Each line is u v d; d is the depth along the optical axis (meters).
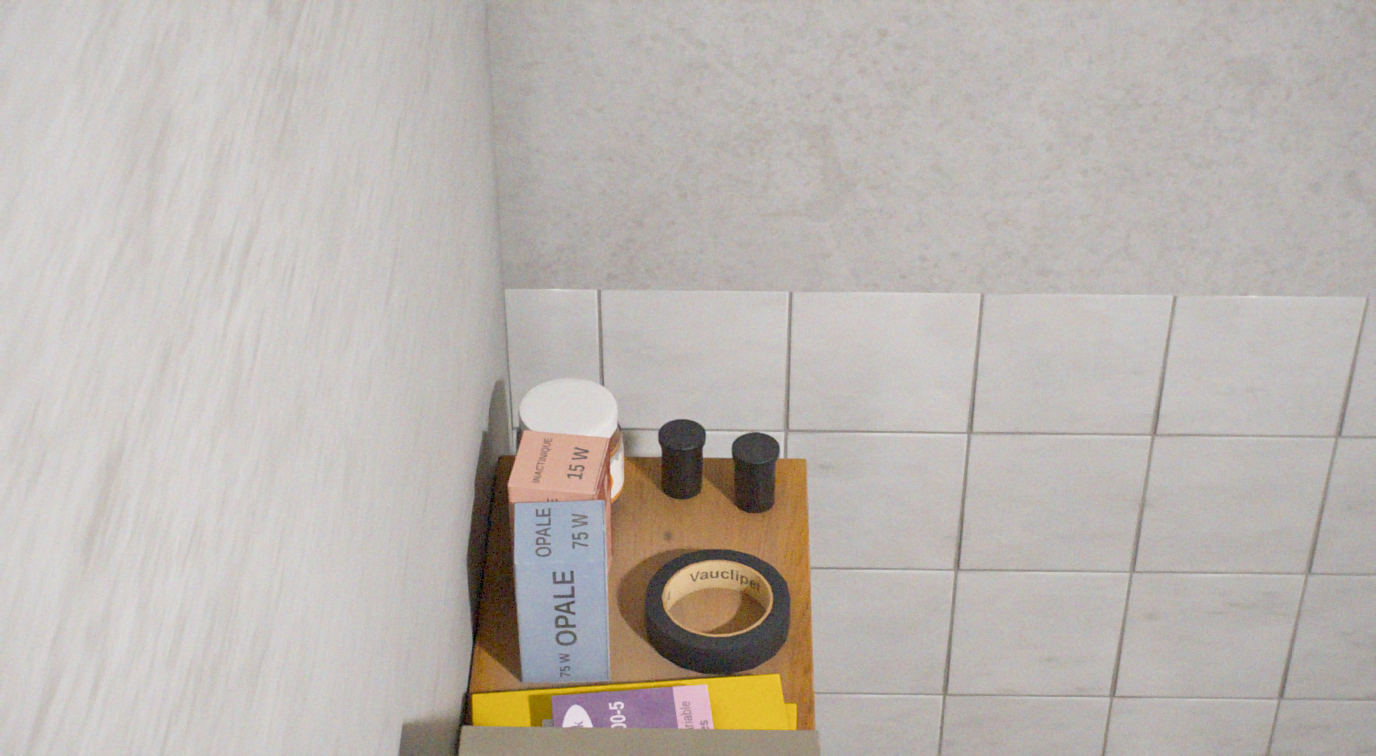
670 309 1.892
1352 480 1.990
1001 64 1.746
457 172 1.551
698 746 1.251
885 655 2.128
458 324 1.566
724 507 1.784
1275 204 1.818
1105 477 1.993
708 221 1.838
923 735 2.192
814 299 1.883
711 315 1.895
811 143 1.792
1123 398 1.940
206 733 0.810
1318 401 1.938
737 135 1.789
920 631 2.109
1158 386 1.932
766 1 1.717
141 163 0.712
